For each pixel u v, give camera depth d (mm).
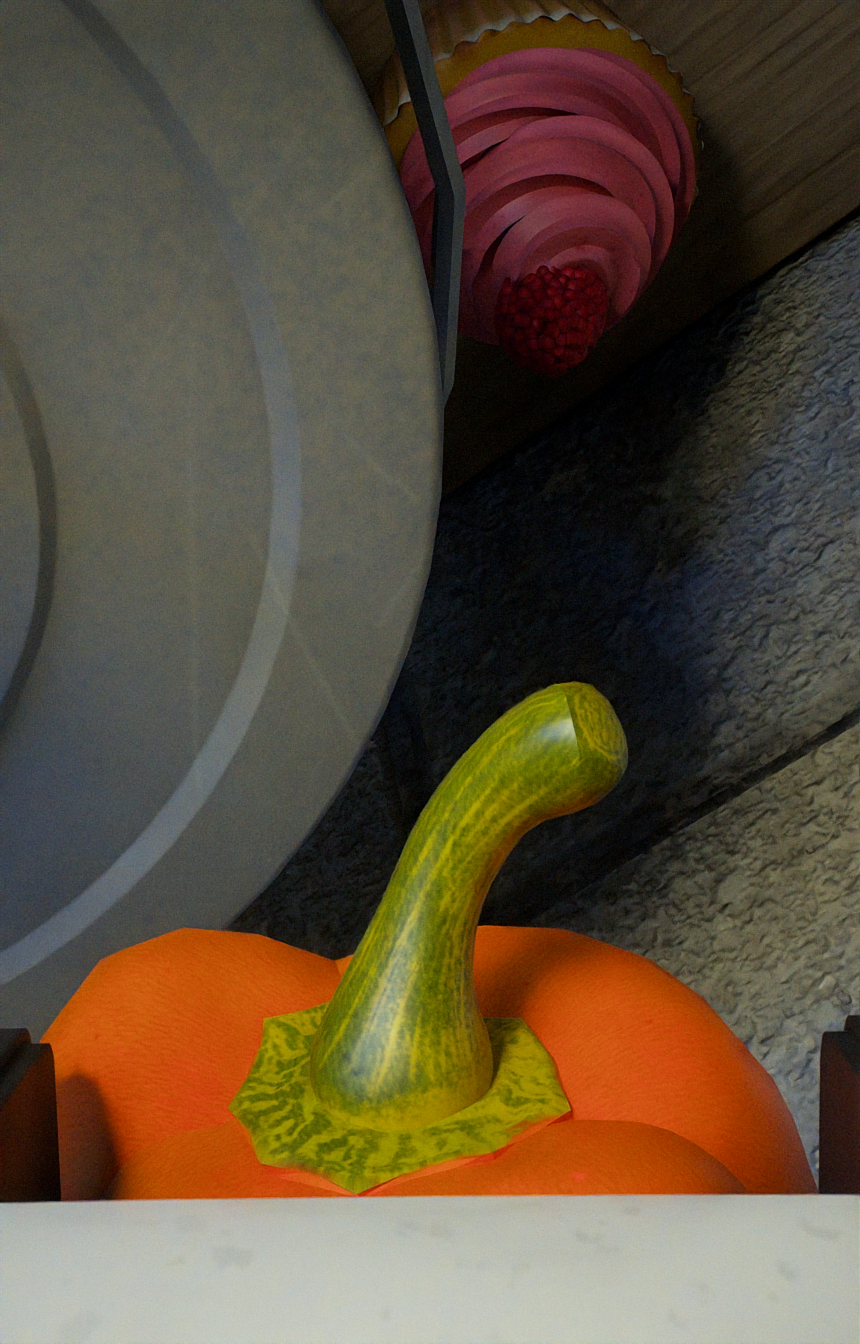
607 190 432
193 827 330
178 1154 202
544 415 533
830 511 470
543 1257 113
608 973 213
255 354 280
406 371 281
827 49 477
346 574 301
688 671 474
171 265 270
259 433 288
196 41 249
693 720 466
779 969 422
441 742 512
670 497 503
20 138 258
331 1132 197
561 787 187
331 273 270
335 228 266
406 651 313
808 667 453
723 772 454
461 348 518
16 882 338
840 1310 103
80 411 283
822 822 432
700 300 516
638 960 217
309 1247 116
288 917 516
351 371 280
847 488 470
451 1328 100
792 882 430
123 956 221
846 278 501
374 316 275
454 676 520
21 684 312
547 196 432
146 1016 213
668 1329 99
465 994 199
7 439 283
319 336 276
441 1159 192
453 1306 103
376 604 305
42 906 342
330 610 305
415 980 197
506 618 518
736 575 479
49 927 344
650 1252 114
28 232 266
